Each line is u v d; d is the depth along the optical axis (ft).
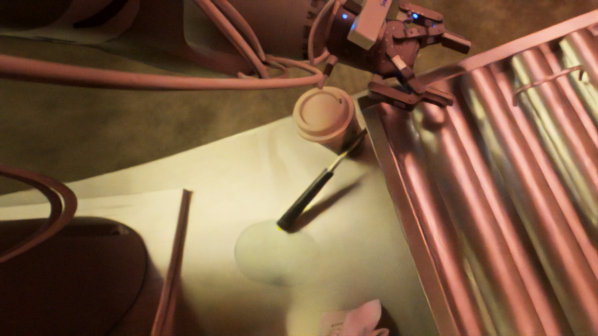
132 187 2.503
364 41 1.537
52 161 5.972
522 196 1.776
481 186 1.831
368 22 1.522
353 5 1.527
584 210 1.843
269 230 2.375
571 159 1.831
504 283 1.649
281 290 2.253
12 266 1.962
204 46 1.616
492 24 6.549
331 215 2.392
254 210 2.421
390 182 1.801
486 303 1.649
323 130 2.125
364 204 2.408
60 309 2.037
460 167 1.831
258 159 2.536
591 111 2.025
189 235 2.383
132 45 1.247
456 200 1.777
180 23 1.294
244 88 0.934
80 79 0.735
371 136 1.883
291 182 2.474
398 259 2.288
